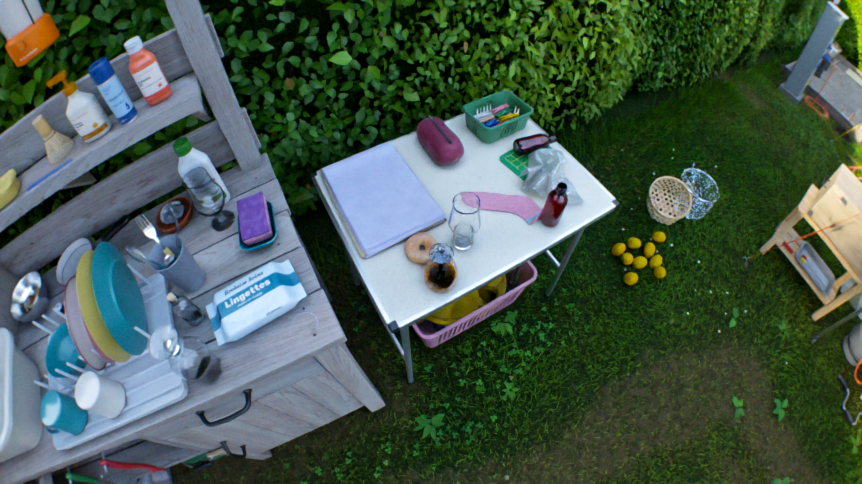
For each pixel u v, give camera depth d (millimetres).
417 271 910
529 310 1569
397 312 852
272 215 800
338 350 748
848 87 3295
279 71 1126
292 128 1307
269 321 663
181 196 871
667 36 2134
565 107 2255
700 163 2103
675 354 1431
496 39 1279
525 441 1282
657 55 2113
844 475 915
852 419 1057
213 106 735
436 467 1241
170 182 863
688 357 1416
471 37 1356
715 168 2082
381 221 971
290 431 1086
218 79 696
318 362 771
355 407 1217
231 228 807
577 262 1713
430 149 1084
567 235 961
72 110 512
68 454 488
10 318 617
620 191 1959
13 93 567
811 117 2582
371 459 1259
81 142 590
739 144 2221
